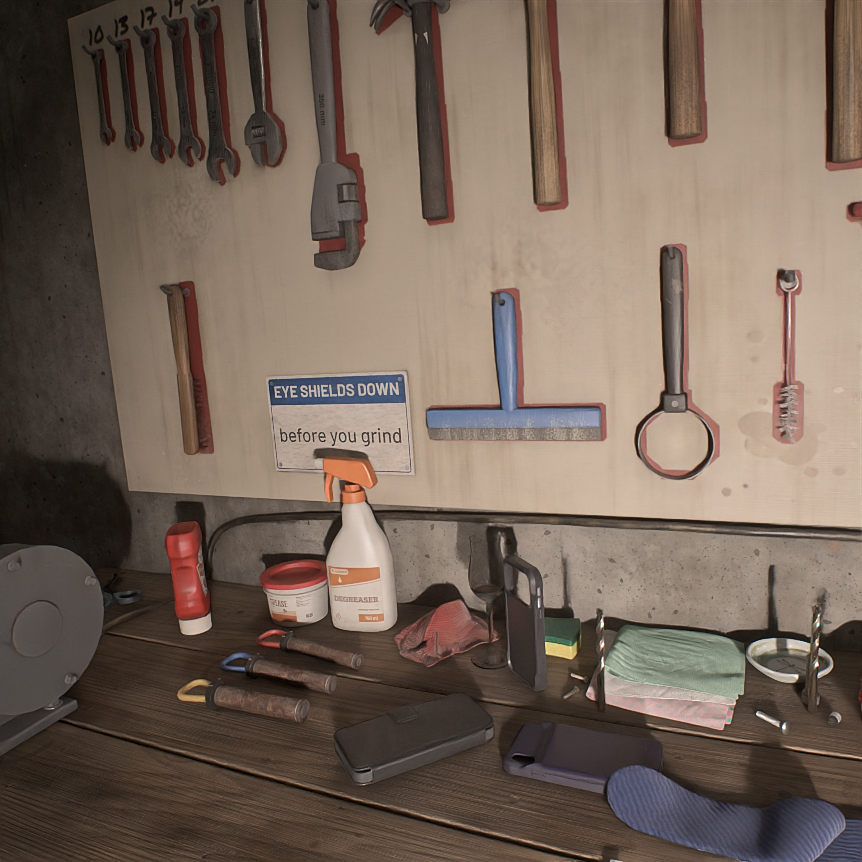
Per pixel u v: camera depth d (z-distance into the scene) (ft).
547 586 3.328
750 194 2.625
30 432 4.710
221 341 3.799
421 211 3.189
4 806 2.207
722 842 1.839
